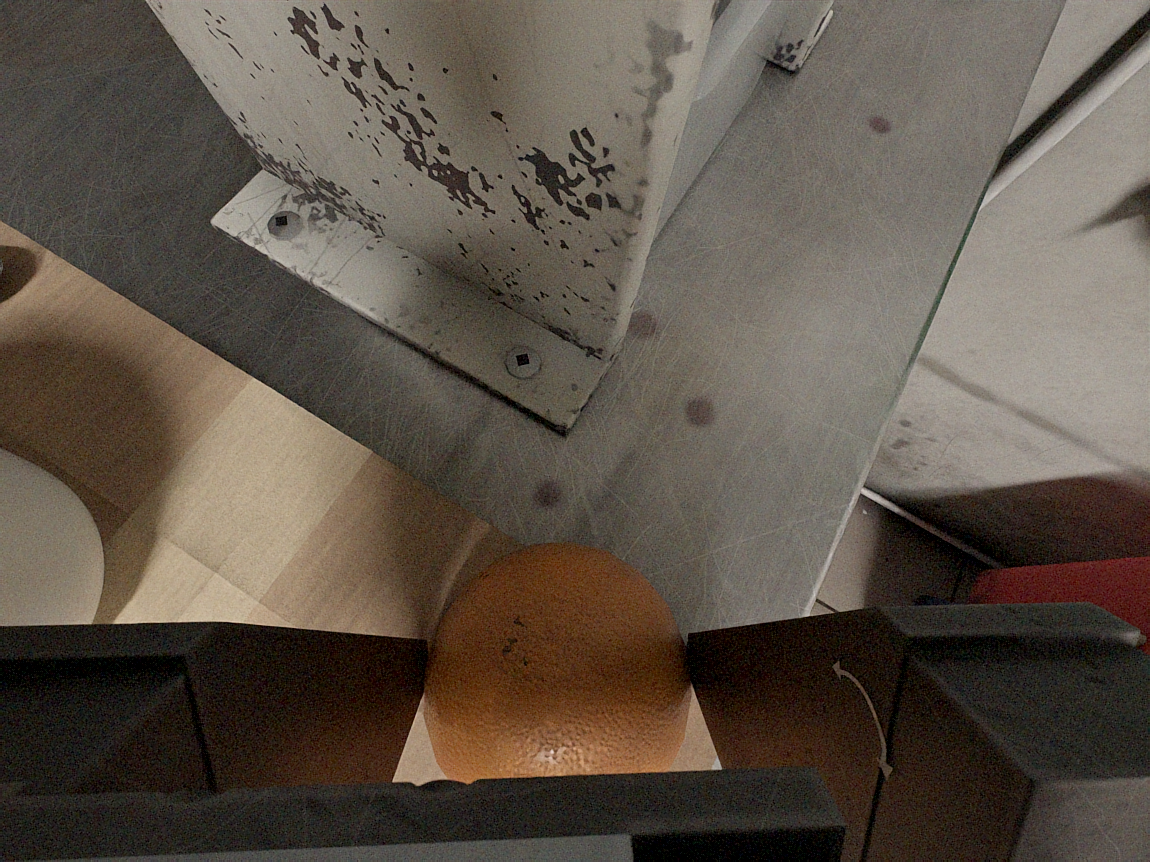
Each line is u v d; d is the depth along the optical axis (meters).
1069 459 0.670
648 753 0.114
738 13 0.212
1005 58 0.232
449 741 0.115
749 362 0.178
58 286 0.168
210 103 0.199
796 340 0.182
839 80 0.222
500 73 0.090
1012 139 0.410
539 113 0.093
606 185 0.099
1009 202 0.450
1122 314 0.479
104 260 0.176
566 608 0.118
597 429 0.168
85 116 0.194
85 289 0.168
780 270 0.191
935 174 0.209
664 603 0.137
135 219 0.182
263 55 0.123
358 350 0.172
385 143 0.128
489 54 0.087
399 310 0.170
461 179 0.123
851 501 0.166
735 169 0.204
